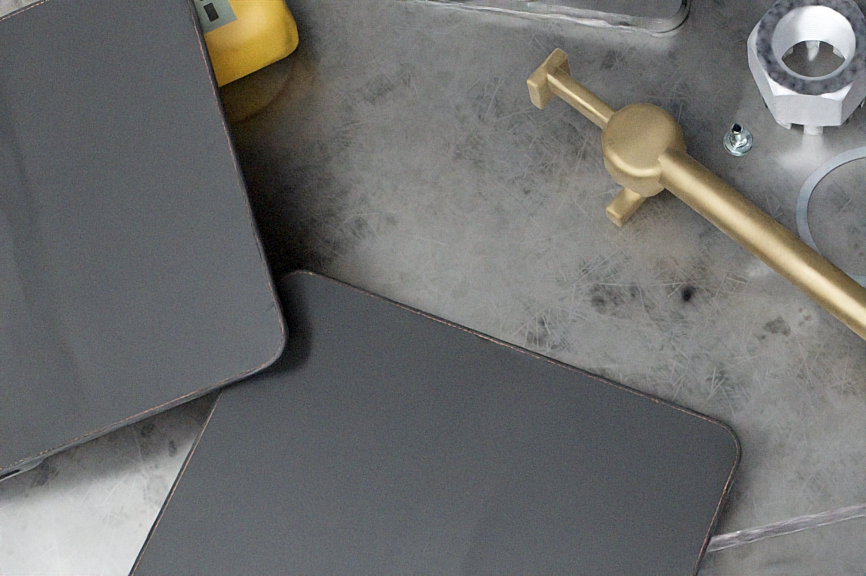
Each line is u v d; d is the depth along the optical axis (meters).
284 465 0.550
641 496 0.556
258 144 0.626
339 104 0.632
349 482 0.550
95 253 0.564
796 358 0.602
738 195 0.580
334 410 0.557
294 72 0.636
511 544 0.548
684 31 0.643
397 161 0.625
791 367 0.601
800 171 0.625
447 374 0.563
